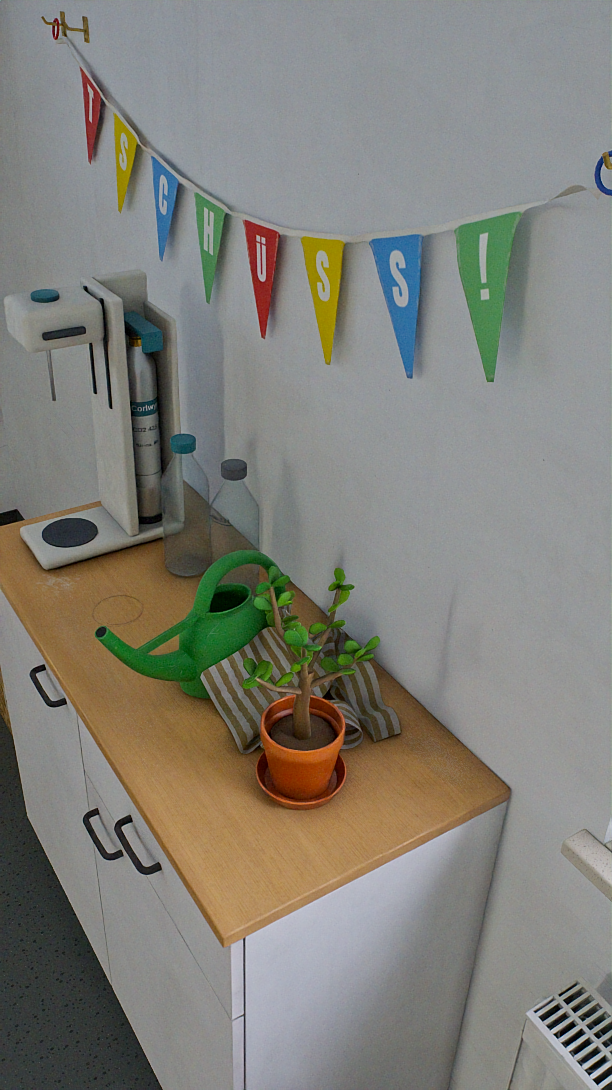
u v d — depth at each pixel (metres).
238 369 1.661
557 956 1.317
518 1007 1.439
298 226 1.380
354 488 1.441
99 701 1.419
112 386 1.612
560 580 1.111
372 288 1.269
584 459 1.028
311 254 1.339
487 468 1.168
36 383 2.765
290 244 1.411
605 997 1.250
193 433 1.900
